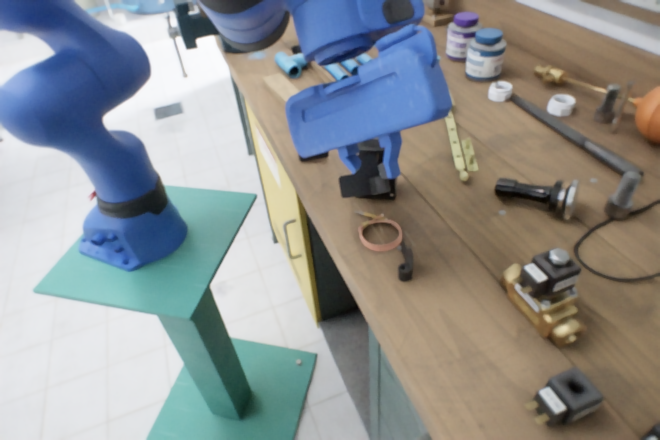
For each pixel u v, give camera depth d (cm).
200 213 95.2
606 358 47.4
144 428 138.2
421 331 52.0
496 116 85.1
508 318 52.2
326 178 75.8
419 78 40.1
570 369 43.3
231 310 168.8
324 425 133.5
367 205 69.5
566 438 42.0
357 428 132.0
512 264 58.1
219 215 94.0
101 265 86.3
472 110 87.5
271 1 44.1
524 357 48.4
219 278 181.4
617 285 54.1
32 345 165.7
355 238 64.4
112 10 435.7
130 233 80.8
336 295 138.6
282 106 96.5
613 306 52.0
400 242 63.0
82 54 64.7
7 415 145.8
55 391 150.6
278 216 154.7
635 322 50.2
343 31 42.7
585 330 47.8
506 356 48.7
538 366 47.5
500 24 110.2
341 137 48.7
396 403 72.9
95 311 174.9
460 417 44.4
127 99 72.3
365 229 65.6
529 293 47.2
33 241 210.2
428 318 53.2
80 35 64.0
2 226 221.2
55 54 64.3
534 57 102.2
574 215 63.6
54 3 60.3
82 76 63.6
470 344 50.2
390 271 59.2
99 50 65.8
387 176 47.1
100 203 78.9
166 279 81.9
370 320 56.6
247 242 195.5
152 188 80.0
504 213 65.2
